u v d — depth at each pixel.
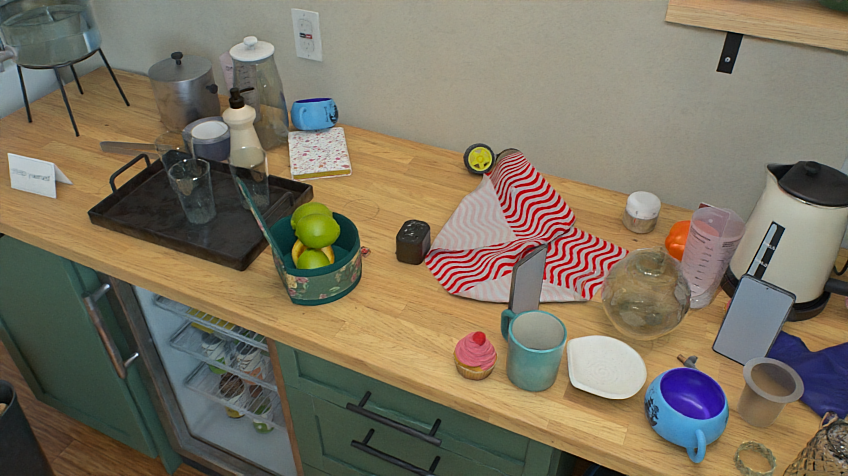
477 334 0.948
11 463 1.463
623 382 0.958
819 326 1.062
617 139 1.307
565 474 1.410
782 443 0.895
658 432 0.889
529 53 1.281
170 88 1.452
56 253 1.256
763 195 1.046
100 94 1.698
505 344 1.036
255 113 1.370
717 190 1.277
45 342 1.642
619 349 0.995
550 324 0.966
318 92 1.571
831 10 0.892
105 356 1.503
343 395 1.142
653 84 1.211
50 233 1.255
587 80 1.262
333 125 1.517
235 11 1.536
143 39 1.724
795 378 0.887
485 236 1.239
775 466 0.846
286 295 1.122
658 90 1.213
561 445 0.922
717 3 0.910
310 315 1.086
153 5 1.637
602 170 1.362
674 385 0.949
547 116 1.345
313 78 1.552
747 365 0.905
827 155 1.148
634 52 1.192
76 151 1.483
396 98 1.482
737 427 0.915
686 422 0.854
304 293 1.082
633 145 1.299
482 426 1.030
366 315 1.086
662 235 1.244
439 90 1.421
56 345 1.620
